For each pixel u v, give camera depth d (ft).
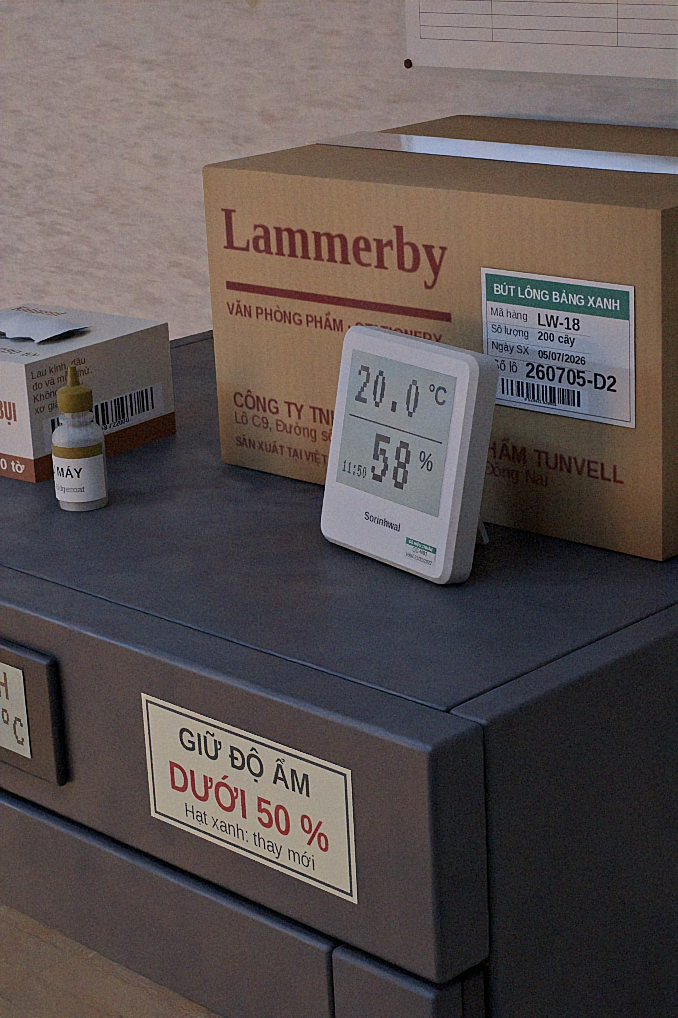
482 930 2.823
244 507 3.681
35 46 5.287
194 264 5.063
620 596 3.170
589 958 3.015
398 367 3.296
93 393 3.965
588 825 2.954
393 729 2.742
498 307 3.385
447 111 4.378
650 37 3.954
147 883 3.193
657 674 3.009
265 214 3.693
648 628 3.039
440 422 3.220
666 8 3.913
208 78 4.867
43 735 3.270
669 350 3.206
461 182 3.454
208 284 5.045
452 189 3.397
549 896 2.918
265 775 2.932
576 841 2.940
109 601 3.264
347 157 3.784
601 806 2.968
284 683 2.909
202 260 5.039
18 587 3.340
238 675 2.945
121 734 3.156
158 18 4.937
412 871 2.765
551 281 3.299
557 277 3.289
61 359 3.887
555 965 2.958
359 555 3.407
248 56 4.755
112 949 3.306
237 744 2.960
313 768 2.854
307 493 3.741
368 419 3.356
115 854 3.236
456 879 2.763
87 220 5.312
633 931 3.083
